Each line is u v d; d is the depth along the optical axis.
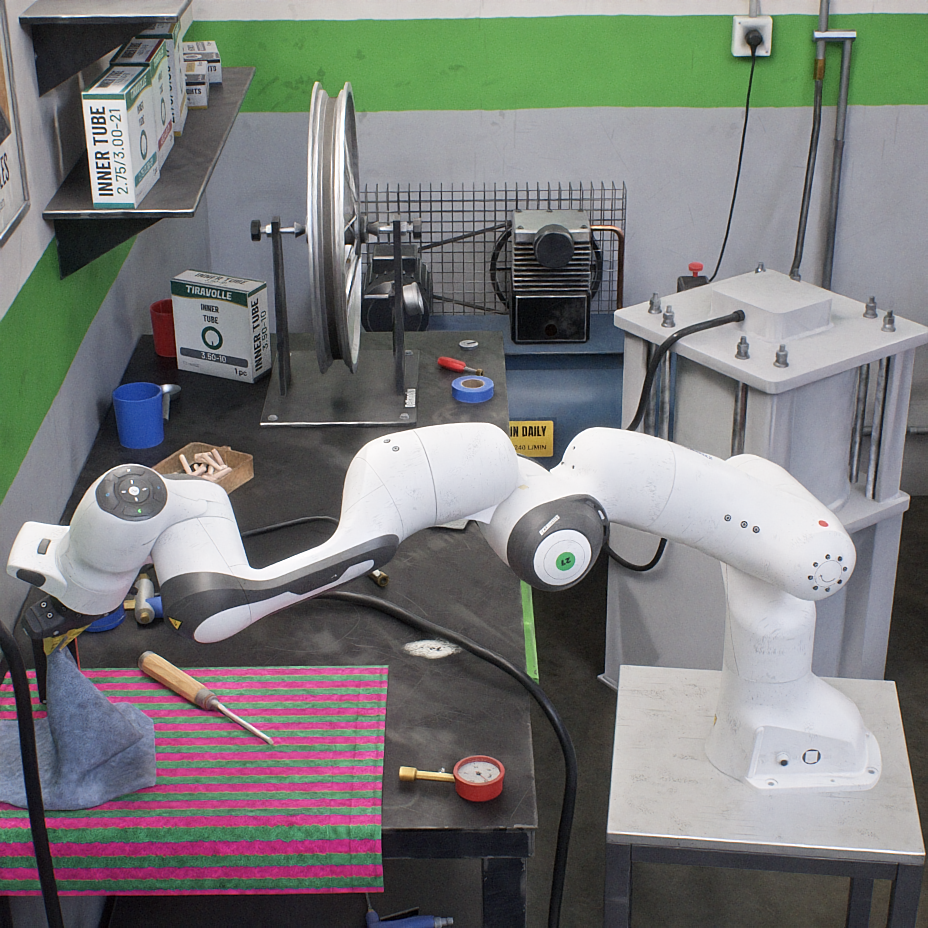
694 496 2.000
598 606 4.044
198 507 1.827
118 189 2.517
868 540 3.469
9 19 2.353
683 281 3.959
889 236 4.227
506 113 4.091
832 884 3.151
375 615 2.346
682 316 3.372
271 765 2.034
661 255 4.246
